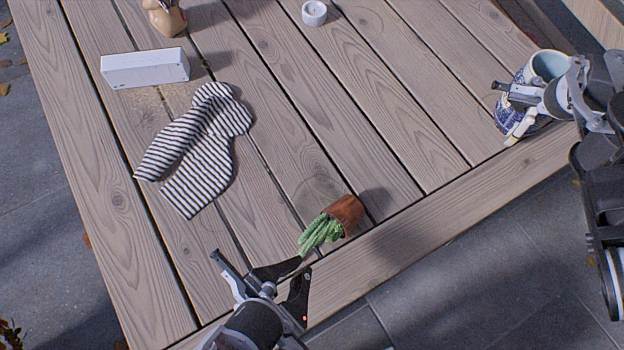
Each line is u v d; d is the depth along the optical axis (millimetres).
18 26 817
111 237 629
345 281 606
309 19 809
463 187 677
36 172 1486
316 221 605
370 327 1275
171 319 579
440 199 667
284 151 700
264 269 471
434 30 831
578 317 1298
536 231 1424
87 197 657
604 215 384
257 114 732
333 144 708
